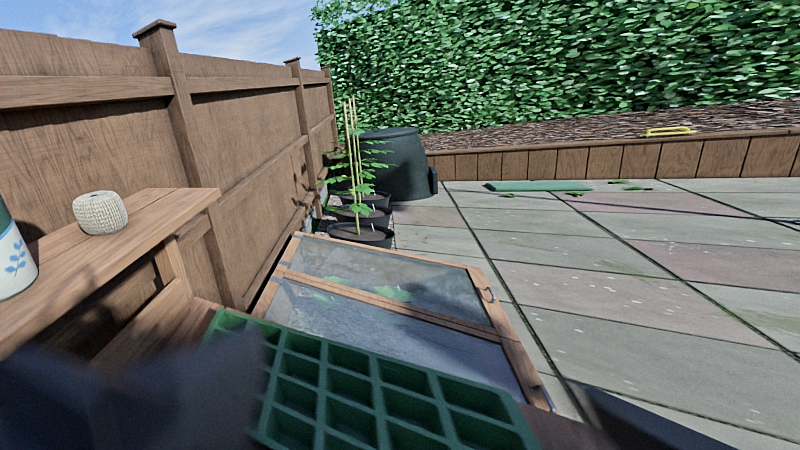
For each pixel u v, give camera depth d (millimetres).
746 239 1238
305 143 2053
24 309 233
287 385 378
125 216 376
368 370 382
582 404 52
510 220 1744
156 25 725
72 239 379
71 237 388
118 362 436
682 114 2009
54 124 536
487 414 322
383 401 333
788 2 1736
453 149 2514
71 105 549
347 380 370
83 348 554
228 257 955
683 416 737
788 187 1510
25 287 266
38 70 517
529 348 983
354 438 327
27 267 273
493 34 2510
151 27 735
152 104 765
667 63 2038
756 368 801
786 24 1775
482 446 297
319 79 2709
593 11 2133
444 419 298
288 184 1785
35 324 222
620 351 914
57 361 53
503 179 2299
